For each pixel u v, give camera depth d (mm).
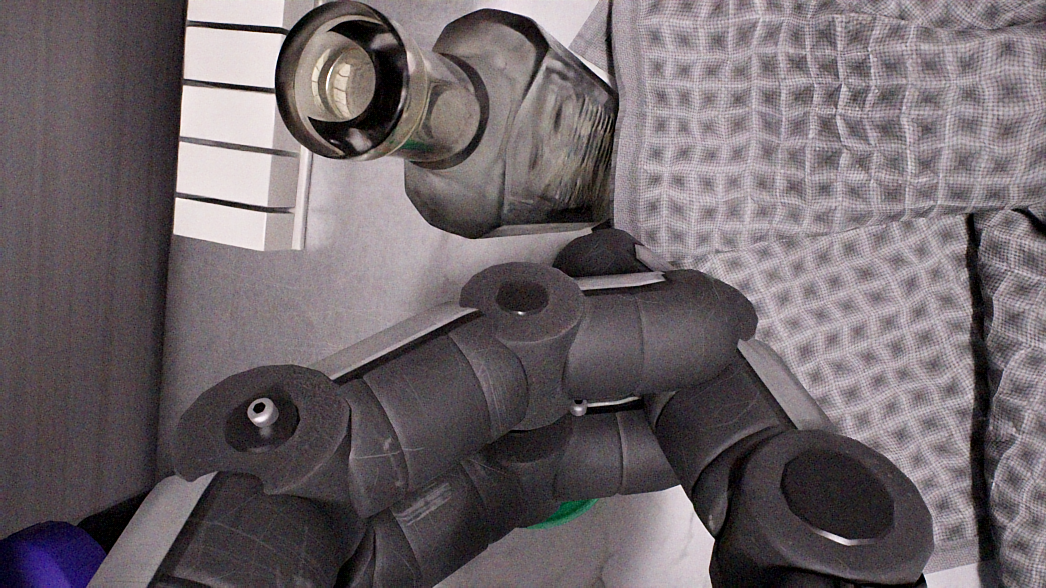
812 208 203
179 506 63
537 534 263
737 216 213
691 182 215
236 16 262
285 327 295
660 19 208
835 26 186
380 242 276
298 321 292
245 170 267
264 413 69
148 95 300
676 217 215
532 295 88
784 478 78
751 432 86
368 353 80
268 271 295
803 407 89
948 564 215
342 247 282
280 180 270
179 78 314
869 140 188
